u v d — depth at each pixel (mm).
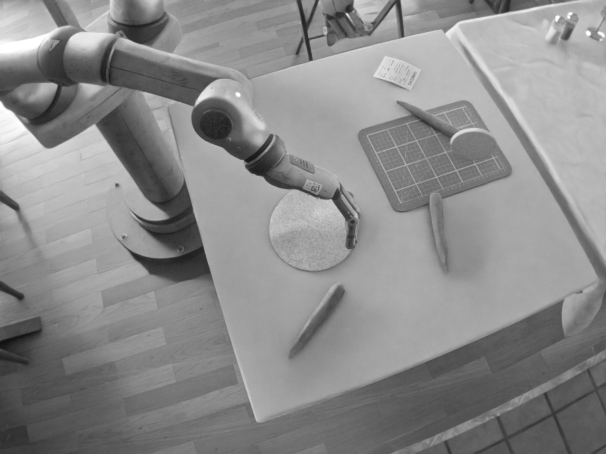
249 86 653
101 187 1886
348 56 1119
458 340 824
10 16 2464
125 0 1005
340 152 1003
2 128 2075
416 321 844
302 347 838
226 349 1584
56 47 621
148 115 1324
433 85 1068
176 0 2356
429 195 946
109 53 612
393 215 935
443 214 929
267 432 1462
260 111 1061
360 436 1438
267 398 804
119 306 1668
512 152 981
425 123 1020
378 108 1047
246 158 628
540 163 1002
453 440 1409
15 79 745
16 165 1971
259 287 890
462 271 877
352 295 873
